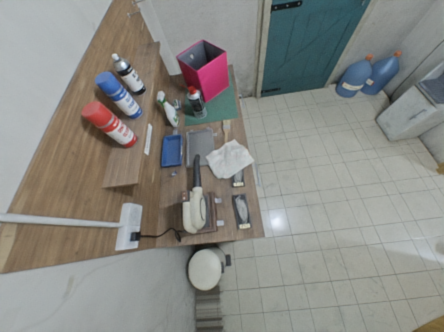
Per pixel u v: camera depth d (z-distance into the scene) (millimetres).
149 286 786
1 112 344
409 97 1515
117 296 588
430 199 1512
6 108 353
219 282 1443
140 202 783
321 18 1486
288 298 1335
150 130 980
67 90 489
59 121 451
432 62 1563
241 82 2122
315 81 2145
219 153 1059
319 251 1450
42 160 397
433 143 1655
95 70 608
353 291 1300
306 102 2198
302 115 2114
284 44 1677
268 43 1645
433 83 1353
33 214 364
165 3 1324
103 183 572
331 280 1350
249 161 1003
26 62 401
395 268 1327
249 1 1366
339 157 1806
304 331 1235
